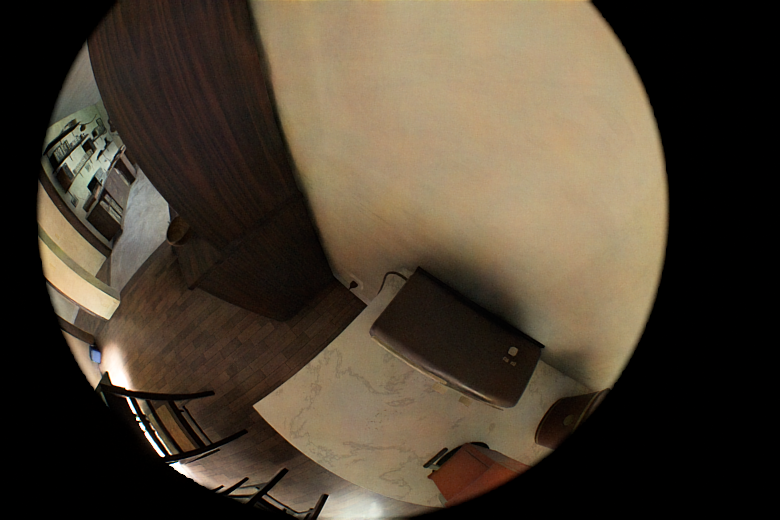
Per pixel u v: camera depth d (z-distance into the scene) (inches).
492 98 4.94
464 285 12.80
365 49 6.97
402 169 10.64
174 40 5.43
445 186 9.15
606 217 2.87
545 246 6.09
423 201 11.00
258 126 15.10
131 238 59.39
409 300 8.84
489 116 5.46
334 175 16.65
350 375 10.92
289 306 38.13
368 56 7.16
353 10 5.63
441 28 4.34
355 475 4.30
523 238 7.00
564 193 4.41
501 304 10.59
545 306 7.22
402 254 16.88
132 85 4.82
